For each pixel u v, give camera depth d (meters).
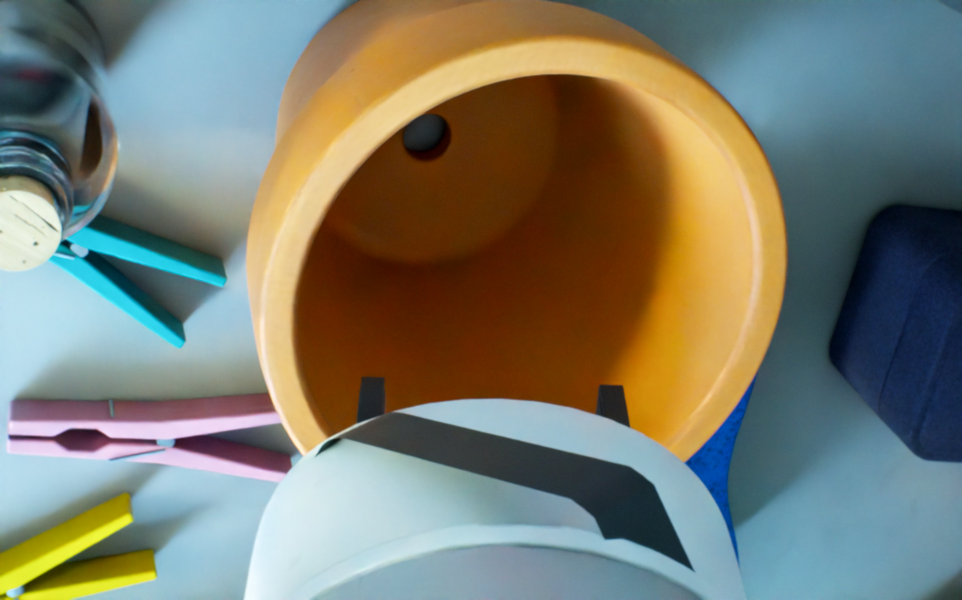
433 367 0.366
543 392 0.359
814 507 0.486
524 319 0.379
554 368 0.364
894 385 0.423
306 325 0.323
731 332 0.330
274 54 0.376
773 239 0.318
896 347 0.423
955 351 0.406
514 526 0.189
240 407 0.408
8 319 0.388
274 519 0.231
